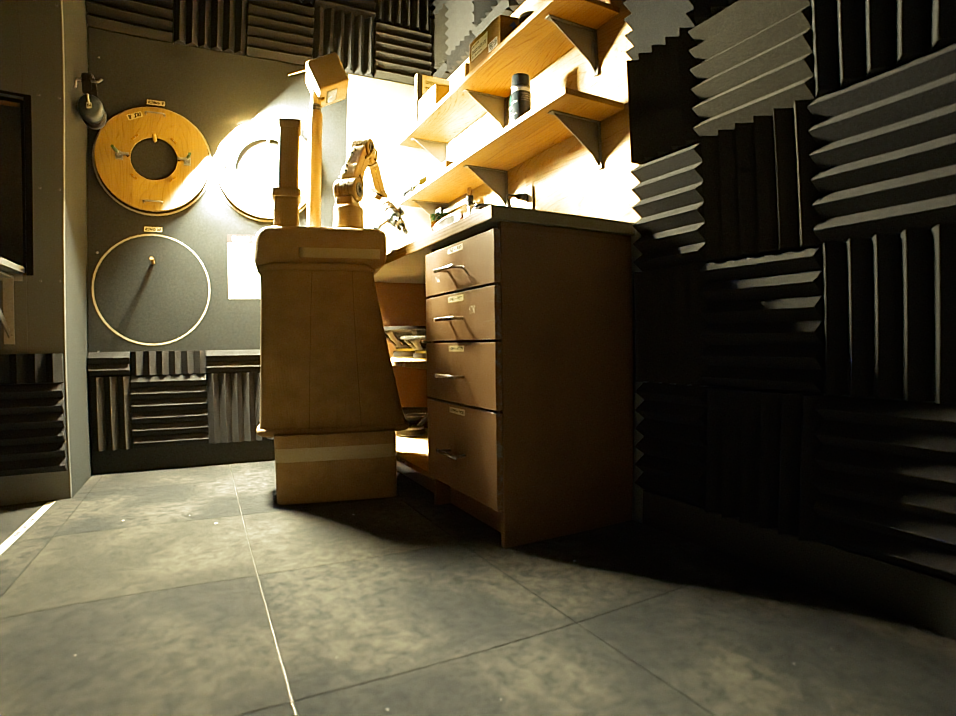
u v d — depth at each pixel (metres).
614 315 1.527
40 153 1.706
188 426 2.245
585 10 1.546
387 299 2.665
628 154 1.561
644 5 1.424
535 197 2.000
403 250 1.882
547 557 1.304
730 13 1.198
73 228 1.871
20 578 1.133
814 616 0.951
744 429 1.204
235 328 2.363
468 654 0.879
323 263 1.830
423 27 2.741
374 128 2.644
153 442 2.175
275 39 2.410
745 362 1.217
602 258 1.506
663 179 1.399
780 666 0.804
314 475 1.769
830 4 1.009
